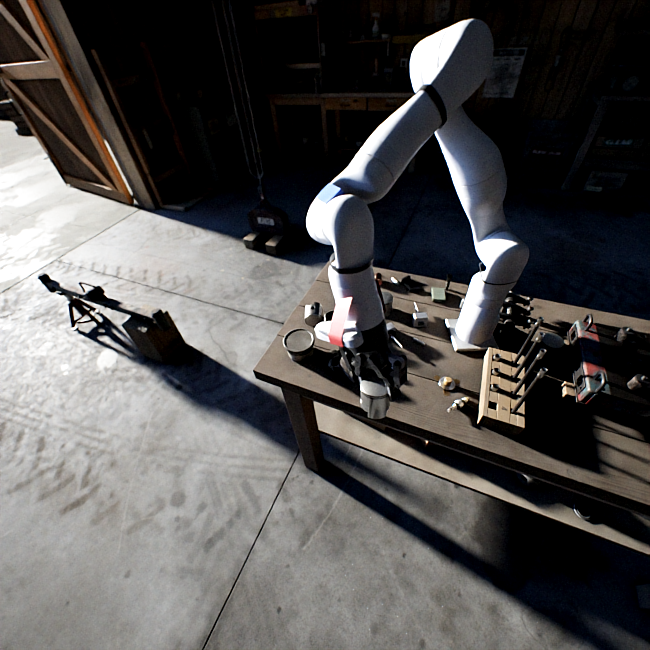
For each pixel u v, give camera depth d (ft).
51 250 10.527
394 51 11.736
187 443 5.273
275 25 12.306
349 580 3.830
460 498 4.377
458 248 8.725
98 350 6.986
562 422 2.410
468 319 2.823
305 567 3.957
